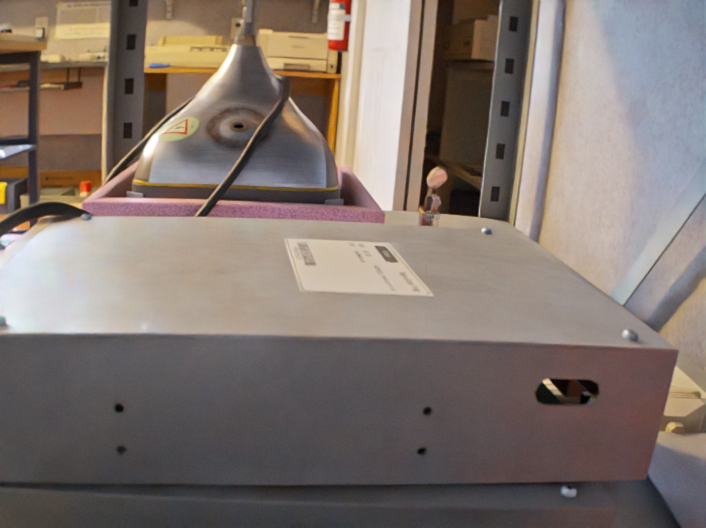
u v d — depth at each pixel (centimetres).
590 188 68.6
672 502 28.5
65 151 374.5
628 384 20.4
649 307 57.5
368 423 19.8
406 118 187.3
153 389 18.6
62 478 19.4
